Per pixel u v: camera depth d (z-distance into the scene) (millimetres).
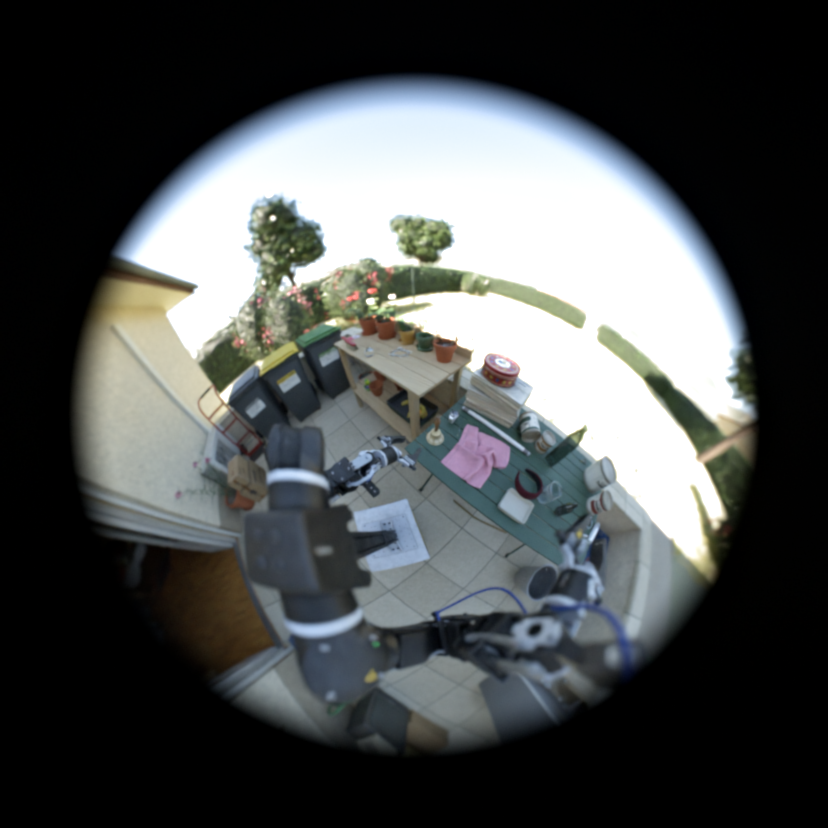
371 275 3314
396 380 837
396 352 1045
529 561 692
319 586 62
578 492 457
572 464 566
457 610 519
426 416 1320
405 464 484
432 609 549
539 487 507
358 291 2971
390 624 443
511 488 530
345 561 125
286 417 1707
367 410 1862
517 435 730
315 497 157
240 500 811
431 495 1223
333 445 1561
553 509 449
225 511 659
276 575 54
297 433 196
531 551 751
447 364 923
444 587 686
